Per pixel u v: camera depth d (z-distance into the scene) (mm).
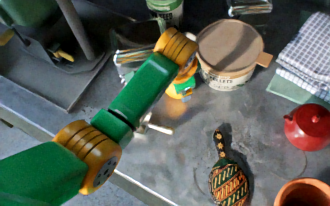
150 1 727
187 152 672
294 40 704
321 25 708
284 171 635
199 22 838
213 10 852
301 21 804
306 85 696
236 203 607
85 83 775
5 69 820
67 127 379
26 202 176
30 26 697
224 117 702
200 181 641
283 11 827
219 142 665
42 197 292
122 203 1478
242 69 652
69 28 788
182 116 713
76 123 388
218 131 677
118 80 776
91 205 1487
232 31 703
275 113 695
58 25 751
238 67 657
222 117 703
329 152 643
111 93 760
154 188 644
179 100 733
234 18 749
